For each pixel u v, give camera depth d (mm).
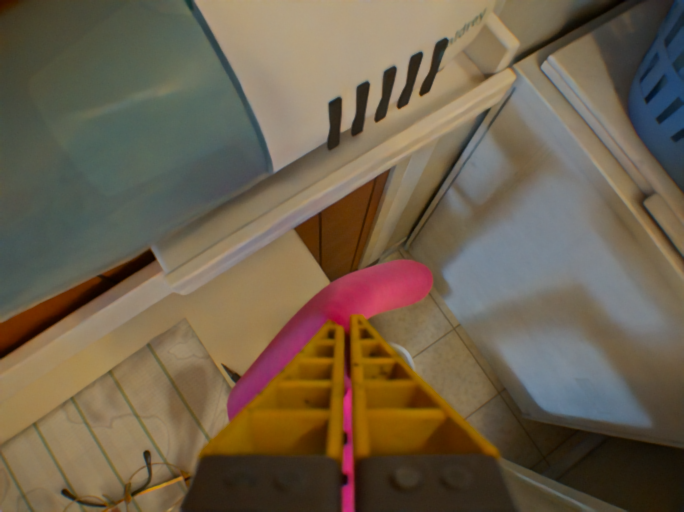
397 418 88
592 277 687
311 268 531
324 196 223
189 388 496
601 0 597
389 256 1468
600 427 927
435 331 1420
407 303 285
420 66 183
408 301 277
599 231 617
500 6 427
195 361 502
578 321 789
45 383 492
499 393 1384
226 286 523
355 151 238
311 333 158
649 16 569
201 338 509
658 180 514
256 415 88
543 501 954
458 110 233
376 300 191
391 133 241
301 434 89
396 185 782
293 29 147
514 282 922
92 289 461
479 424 1362
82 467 473
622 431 853
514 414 1371
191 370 501
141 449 480
